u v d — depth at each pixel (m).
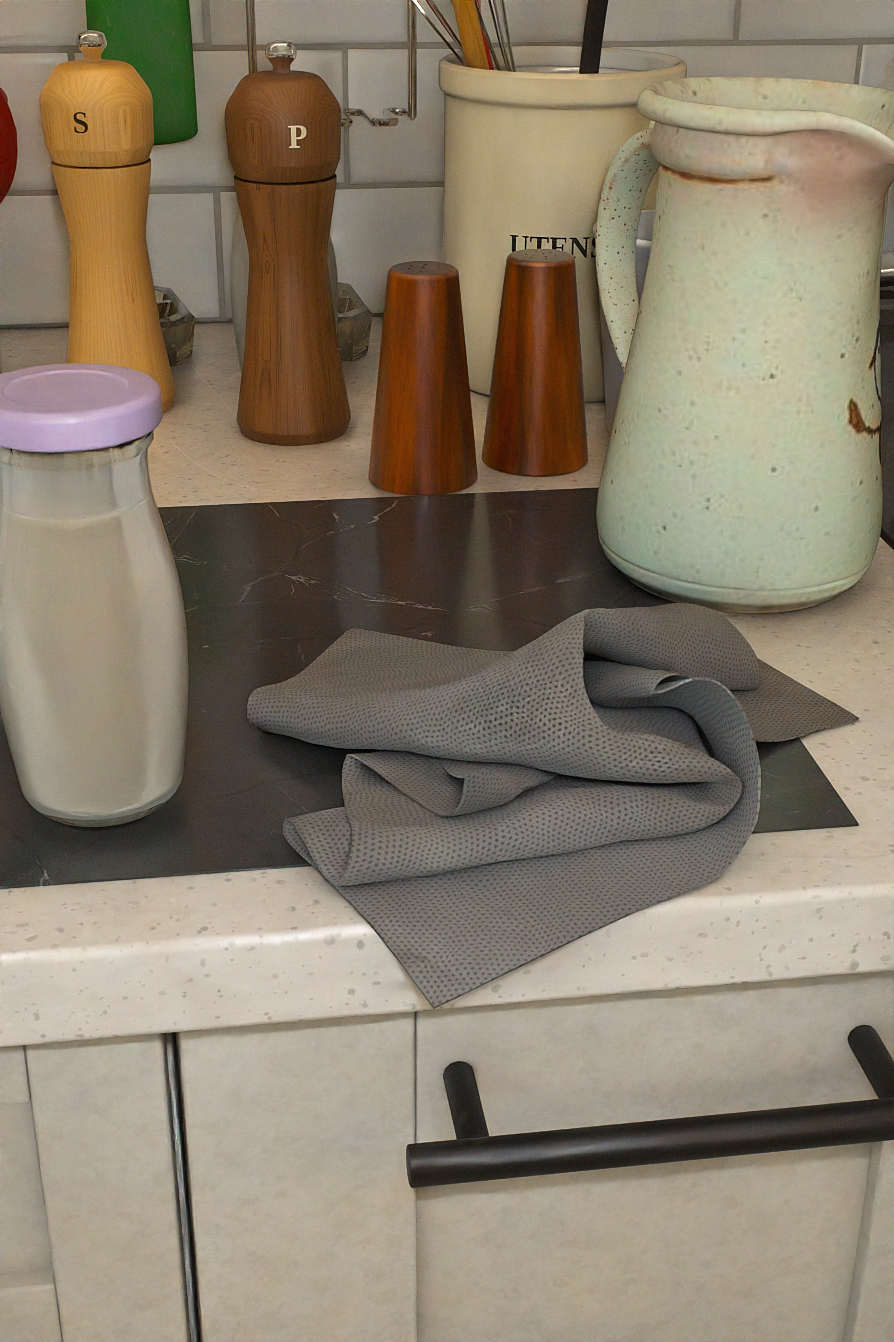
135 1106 0.501
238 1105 0.506
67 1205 0.514
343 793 0.499
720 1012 0.518
